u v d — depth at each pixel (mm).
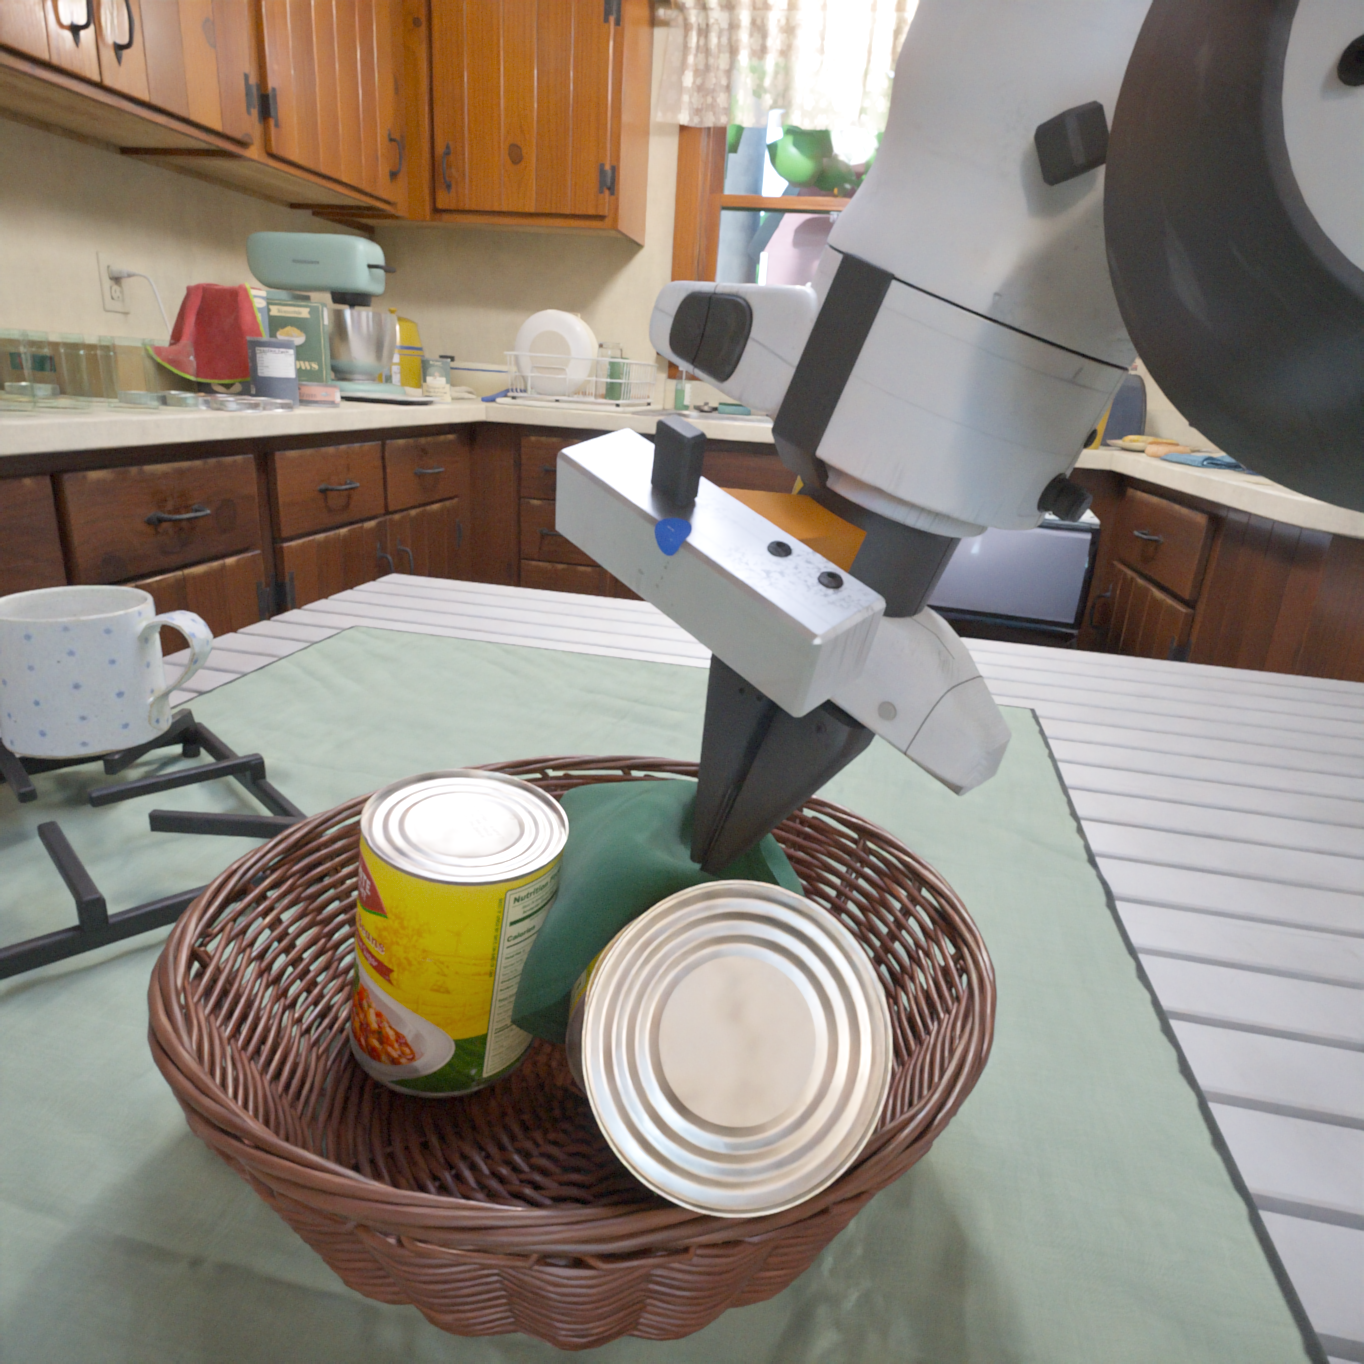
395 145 2262
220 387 1604
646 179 2565
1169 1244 313
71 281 1765
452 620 1022
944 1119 247
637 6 2286
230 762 549
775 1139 213
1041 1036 413
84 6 1363
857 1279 294
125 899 467
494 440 2288
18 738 534
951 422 217
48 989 399
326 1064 348
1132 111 126
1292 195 104
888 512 242
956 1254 305
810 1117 216
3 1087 345
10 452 988
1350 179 100
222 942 318
